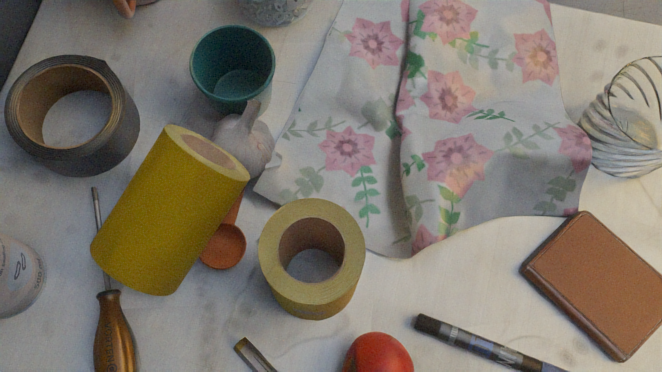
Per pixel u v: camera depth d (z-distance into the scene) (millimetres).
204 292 583
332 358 567
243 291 584
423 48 624
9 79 642
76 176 611
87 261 591
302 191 593
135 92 640
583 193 614
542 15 662
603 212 609
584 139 578
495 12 655
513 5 662
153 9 667
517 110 612
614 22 667
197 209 508
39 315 577
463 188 563
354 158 607
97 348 541
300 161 596
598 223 592
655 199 613
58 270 588
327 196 595
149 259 513
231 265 571
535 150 573
